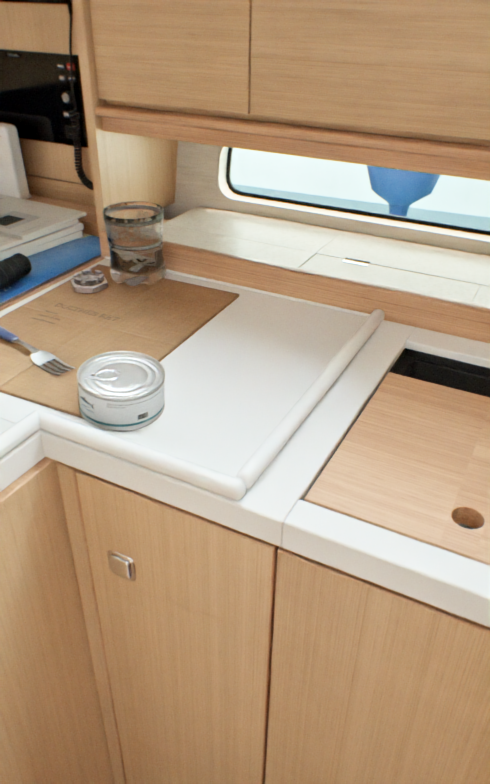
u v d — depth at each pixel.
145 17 0.908
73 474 0.639
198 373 0.725
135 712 0.824
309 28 0.815
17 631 0.662
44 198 1.286
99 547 0.679
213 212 1.208
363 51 0.799
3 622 0.638
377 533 0.519
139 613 0.705
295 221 1.172
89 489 0.638
